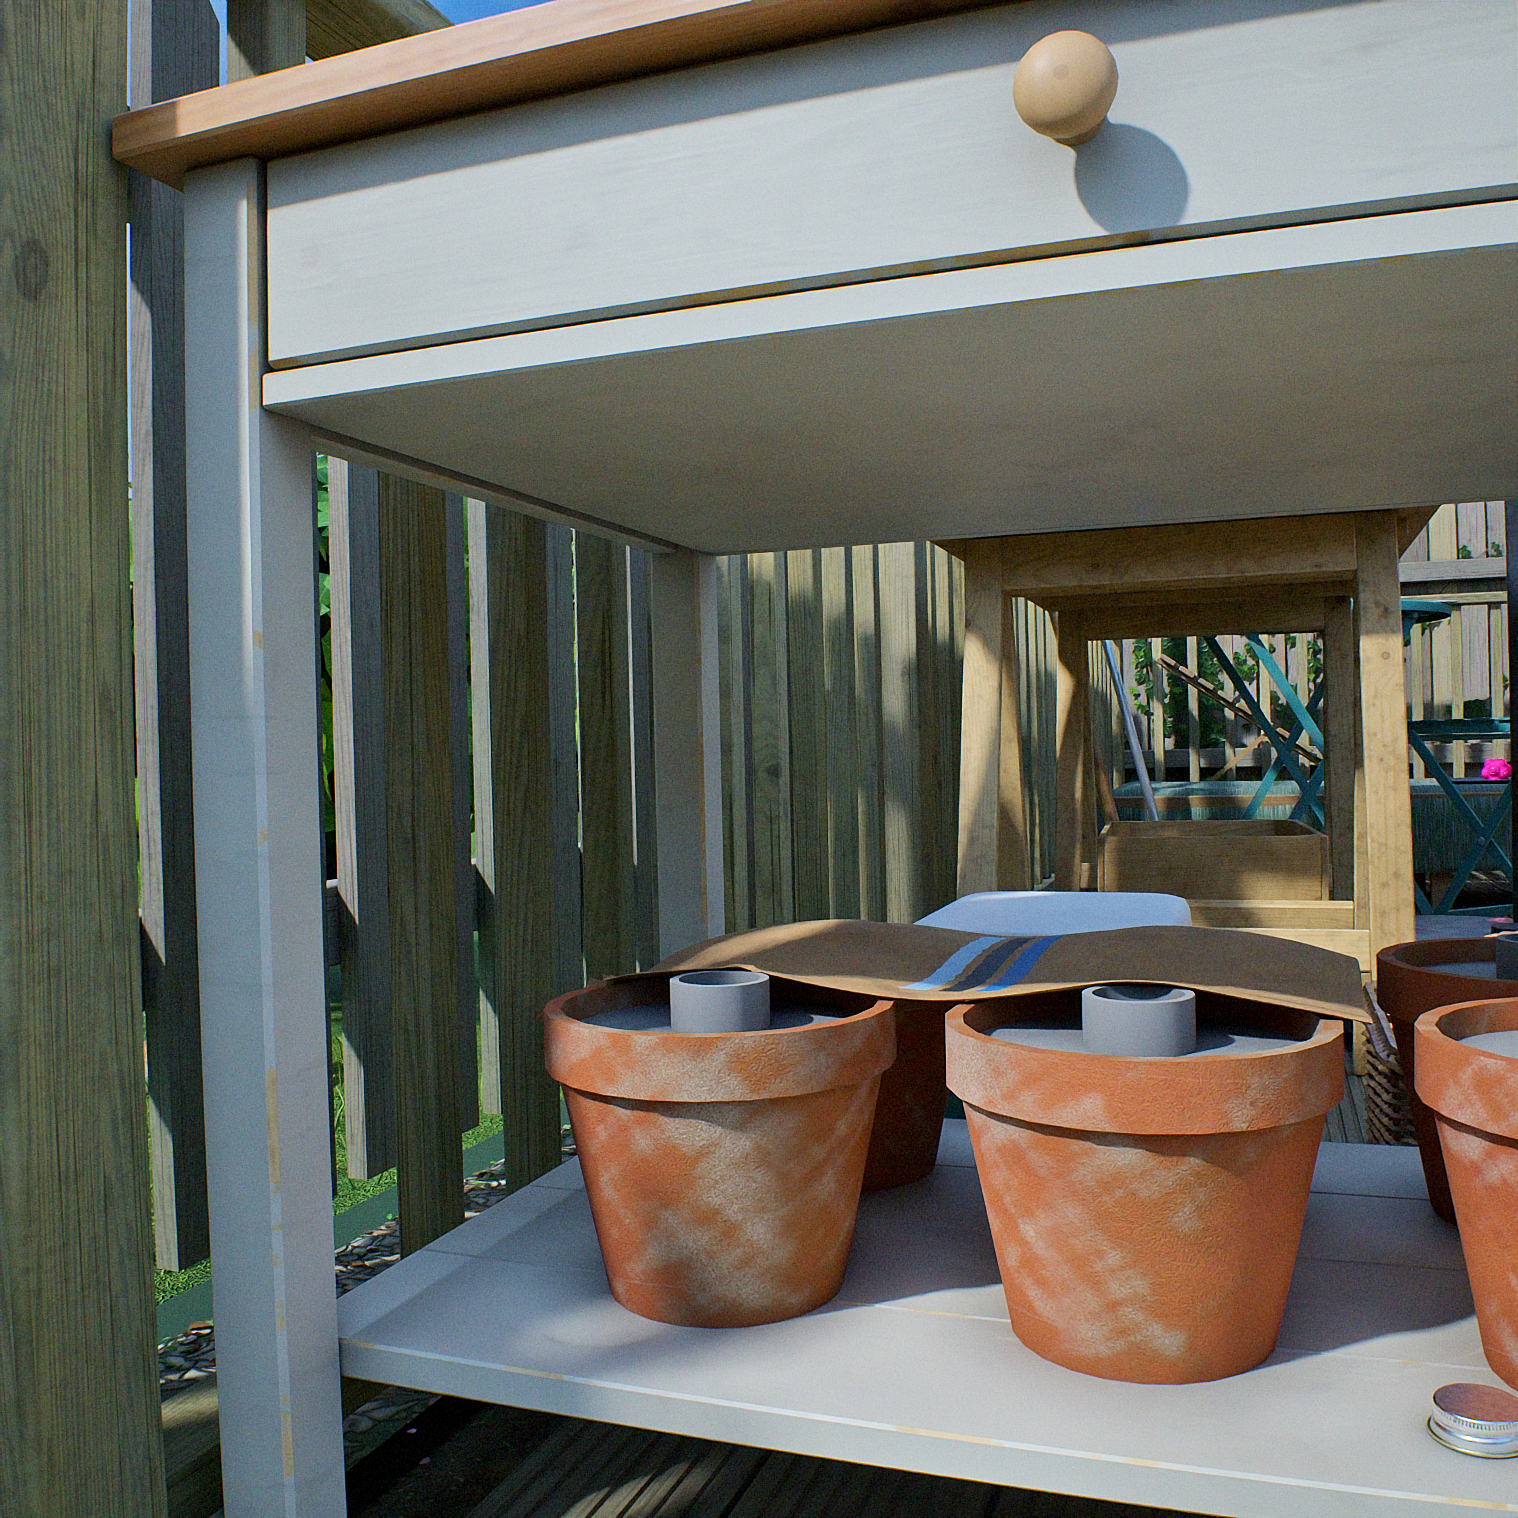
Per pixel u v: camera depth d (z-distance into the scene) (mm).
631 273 509
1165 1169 526
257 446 568
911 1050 794
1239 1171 528
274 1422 572
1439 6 412
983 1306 631
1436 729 2332
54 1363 531
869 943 808
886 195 475
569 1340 604
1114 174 448
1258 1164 531
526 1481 812
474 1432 933
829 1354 584
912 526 924
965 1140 902
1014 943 830
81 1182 548
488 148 530
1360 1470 473
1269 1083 521
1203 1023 648
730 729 1310
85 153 558
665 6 477
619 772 1076
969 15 464
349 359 561
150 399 1022
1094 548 1649
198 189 575
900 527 927
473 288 533
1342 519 1555
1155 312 470
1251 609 2355
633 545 980
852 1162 635
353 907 1253
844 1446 526
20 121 526
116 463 574
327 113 535
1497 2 407
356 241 552
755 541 975
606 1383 562
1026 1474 501
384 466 691
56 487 544
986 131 462
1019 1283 579
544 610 968
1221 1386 542
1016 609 2854
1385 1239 696
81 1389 544
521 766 948
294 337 563
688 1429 548
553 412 592
